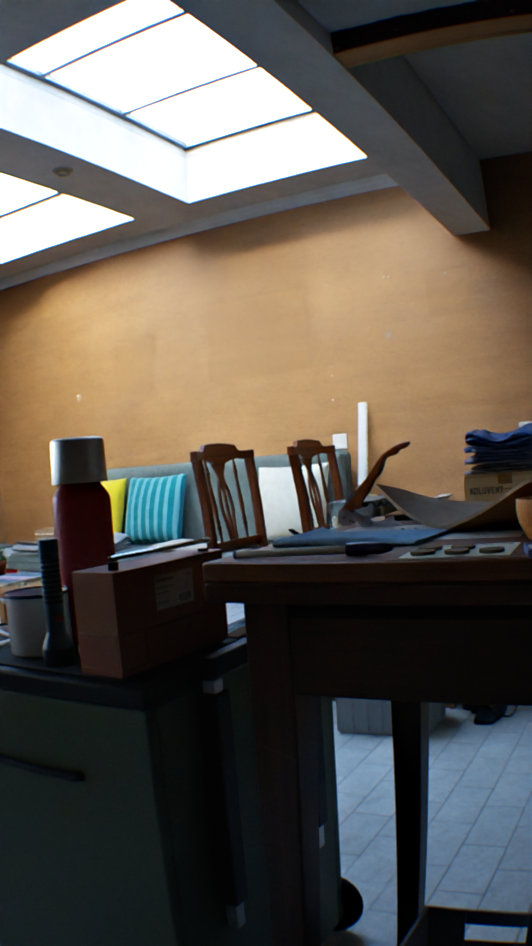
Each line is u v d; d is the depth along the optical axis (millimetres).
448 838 1506
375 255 4155
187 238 4757
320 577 660
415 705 1043
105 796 799
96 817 808
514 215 3757
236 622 1048
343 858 1476
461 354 3951
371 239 4160
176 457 4869
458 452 3987
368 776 1912
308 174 3999
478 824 1551
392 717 1062
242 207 4483
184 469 4596
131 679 795
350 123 2474
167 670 827
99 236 4796
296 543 788
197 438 4784
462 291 3927
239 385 4620
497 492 2443
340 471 4110
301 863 703
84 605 807
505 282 3809
